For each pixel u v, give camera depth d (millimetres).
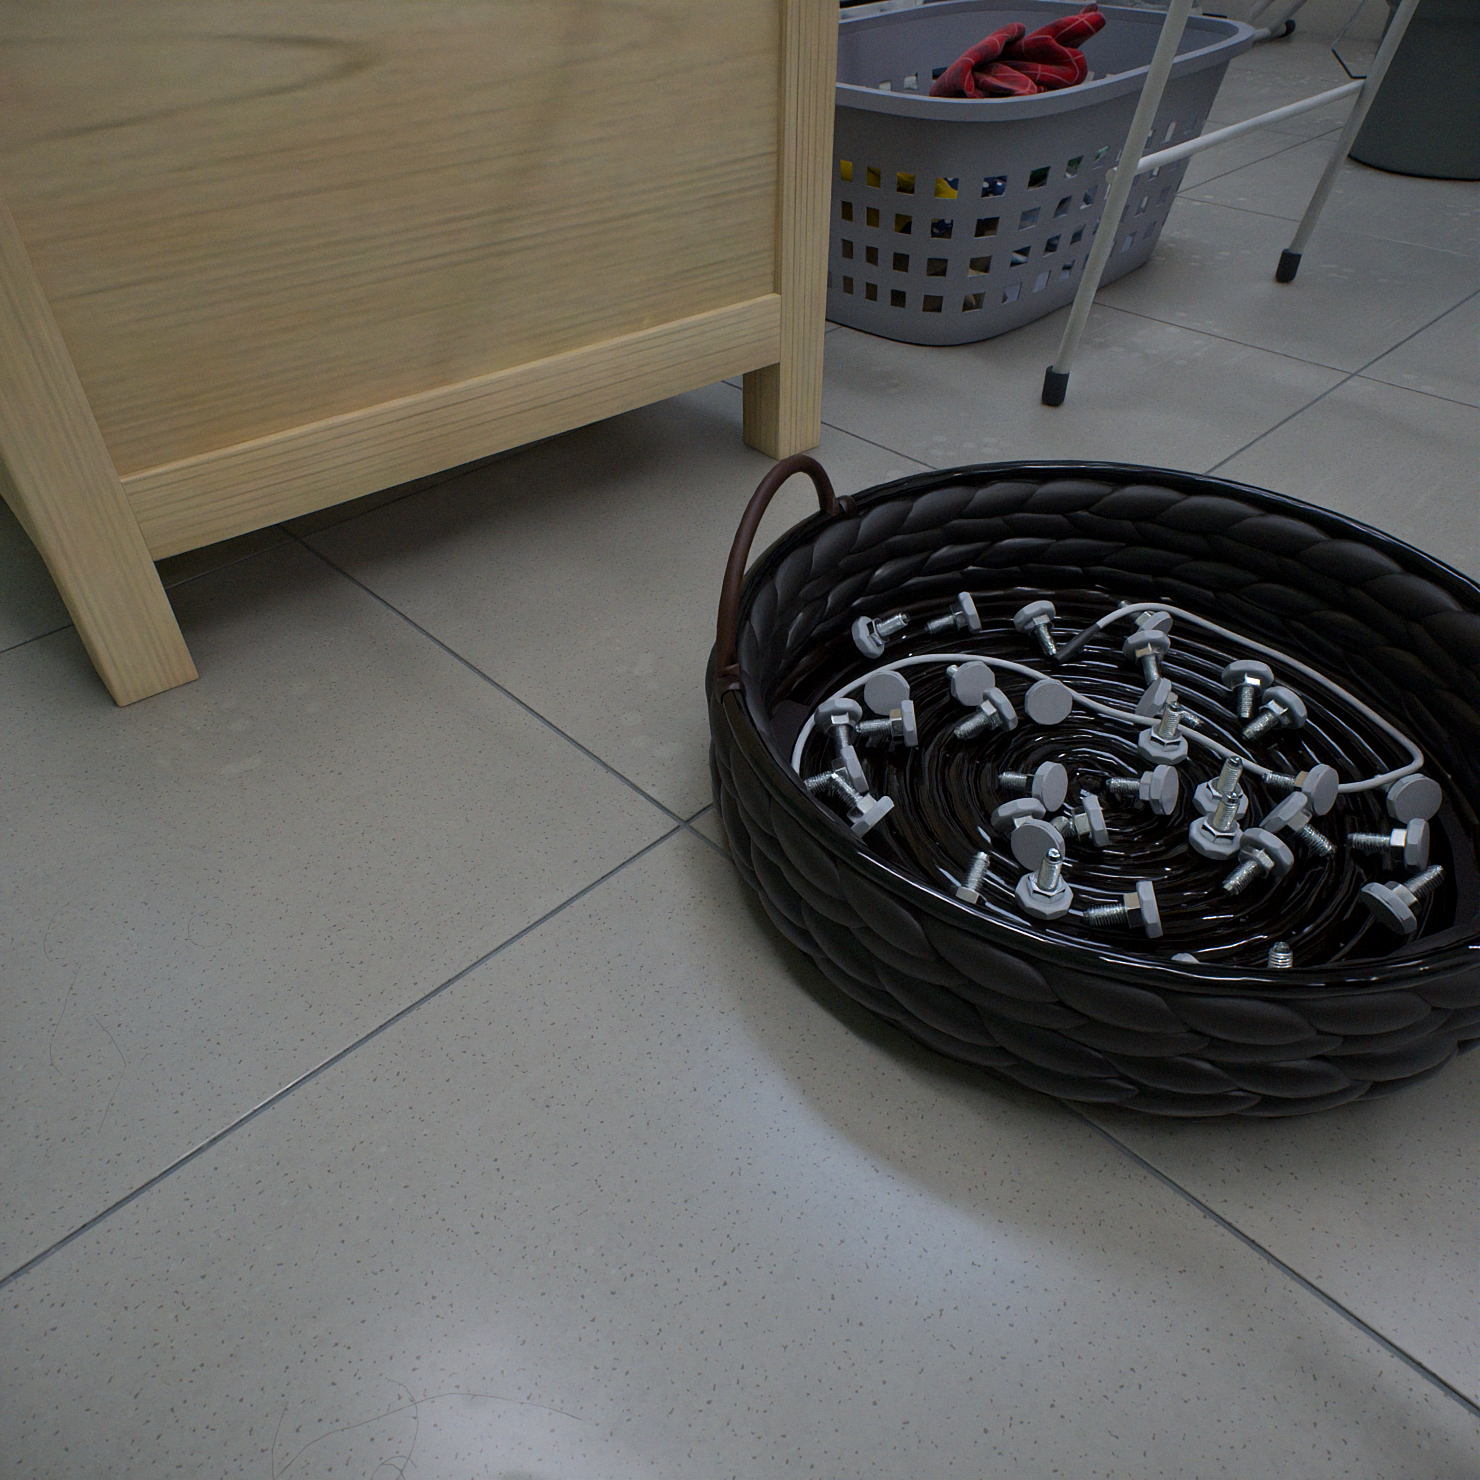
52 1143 491
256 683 741
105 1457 400
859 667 738
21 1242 458
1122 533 757
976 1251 453
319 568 850
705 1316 434
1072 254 1211
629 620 796
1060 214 1347
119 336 622
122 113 574
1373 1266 450
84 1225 464
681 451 999
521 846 626
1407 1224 463
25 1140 492
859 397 1086
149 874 611
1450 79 1578
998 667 740
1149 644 719
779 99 808
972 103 987
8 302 577
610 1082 512
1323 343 1183
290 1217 465
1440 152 1626
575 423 829
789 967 562
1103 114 1094
